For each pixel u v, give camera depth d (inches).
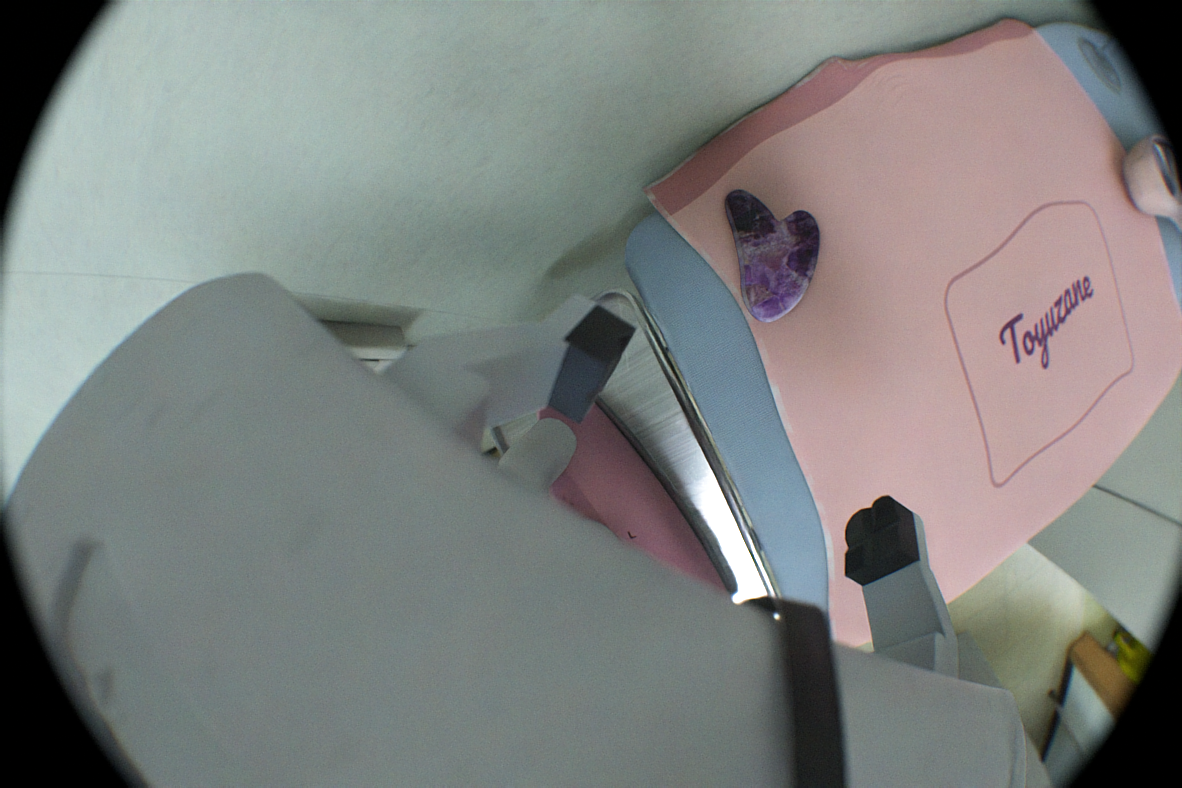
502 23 3.81
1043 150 3.51
